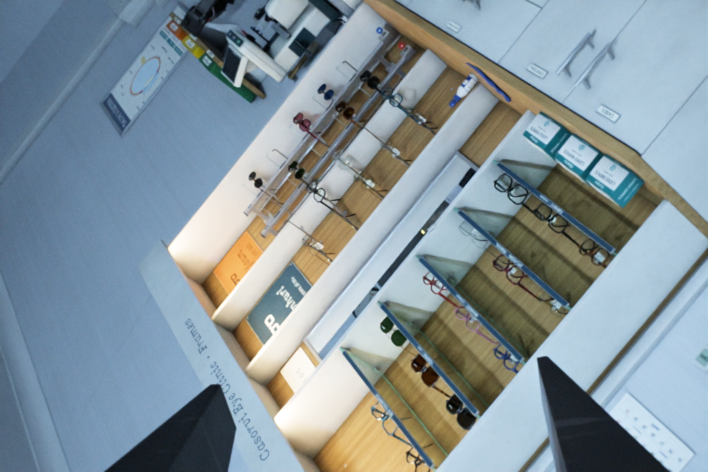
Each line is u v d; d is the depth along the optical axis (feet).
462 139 13.220
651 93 9.662
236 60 15.123
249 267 15.003
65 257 19.175
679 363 9.982
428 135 13.791
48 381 17.504
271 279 14.486
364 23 14.980
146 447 0.526
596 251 10.259
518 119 12.810
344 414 12.304
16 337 18.868
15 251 20.674
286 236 14.316
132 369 16.031
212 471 0.560
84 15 24.135
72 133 21.518
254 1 19.024
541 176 12.028
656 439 9.731
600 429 0.483
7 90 25.124
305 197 14.592
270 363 13.456
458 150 13.262
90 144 20.715
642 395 10.081
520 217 12.025
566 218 10.579
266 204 15.156
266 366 13.451
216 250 15.498
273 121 15.047
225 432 0.578
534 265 11.550
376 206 13.808
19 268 20.205
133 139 19.601
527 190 11.307
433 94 14.126
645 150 9.489
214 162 17.304
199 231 15.283
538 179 12.029
